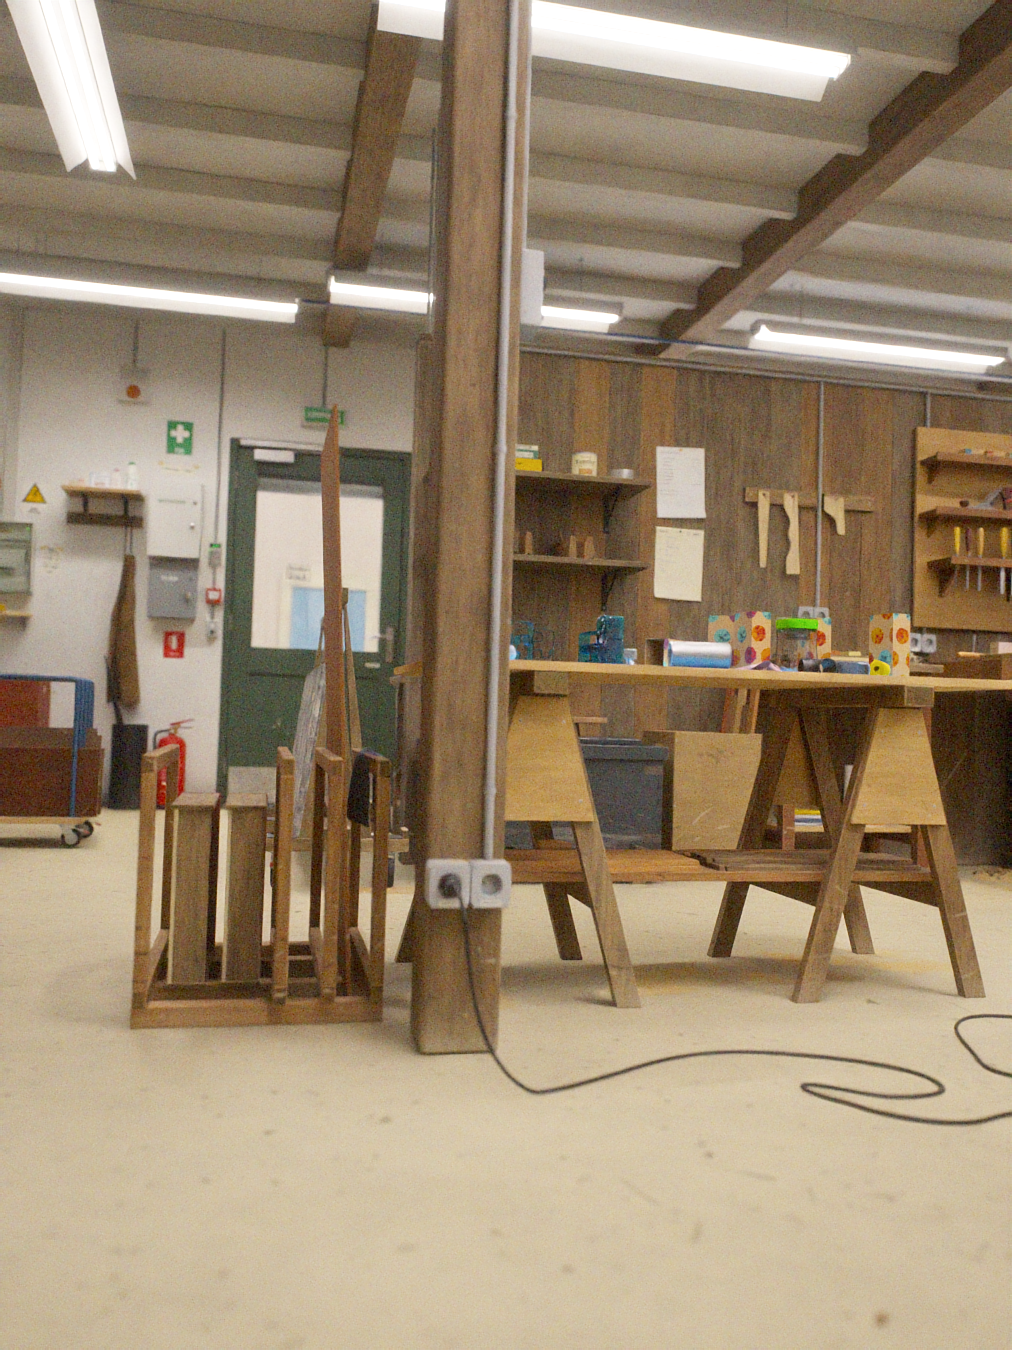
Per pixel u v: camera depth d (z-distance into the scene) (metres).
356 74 3.958
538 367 4.425
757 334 5.921
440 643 1.906
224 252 5.542
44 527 6.267
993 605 4.796
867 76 4.051
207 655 6.440
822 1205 1.344
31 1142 1.463
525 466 4.150
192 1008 2.011
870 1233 1.274
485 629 1.924
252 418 6.535
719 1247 1.228
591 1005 2.249
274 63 3.905
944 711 4.774
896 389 4.756
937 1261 1.211
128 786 6.097
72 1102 1.614
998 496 4.817
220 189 4.952
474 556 1.924
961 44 3.776
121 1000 2.178
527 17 1.976
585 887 2.338
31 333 6.283
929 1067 1.905
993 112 4.261
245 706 6.504
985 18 3.652
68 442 6.308
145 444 6.399
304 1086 1.713
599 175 4.722
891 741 2.371
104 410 6.356
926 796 2.386
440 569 1.911
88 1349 0.998
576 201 5.100
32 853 4.250
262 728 6.533
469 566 1.921
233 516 6.509
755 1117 1.638
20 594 6.230
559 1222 1.277
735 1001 2.317
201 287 5.606
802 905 3.577
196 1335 1.025
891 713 2.372
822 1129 1.597
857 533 4.709
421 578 4.298
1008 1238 1.272
